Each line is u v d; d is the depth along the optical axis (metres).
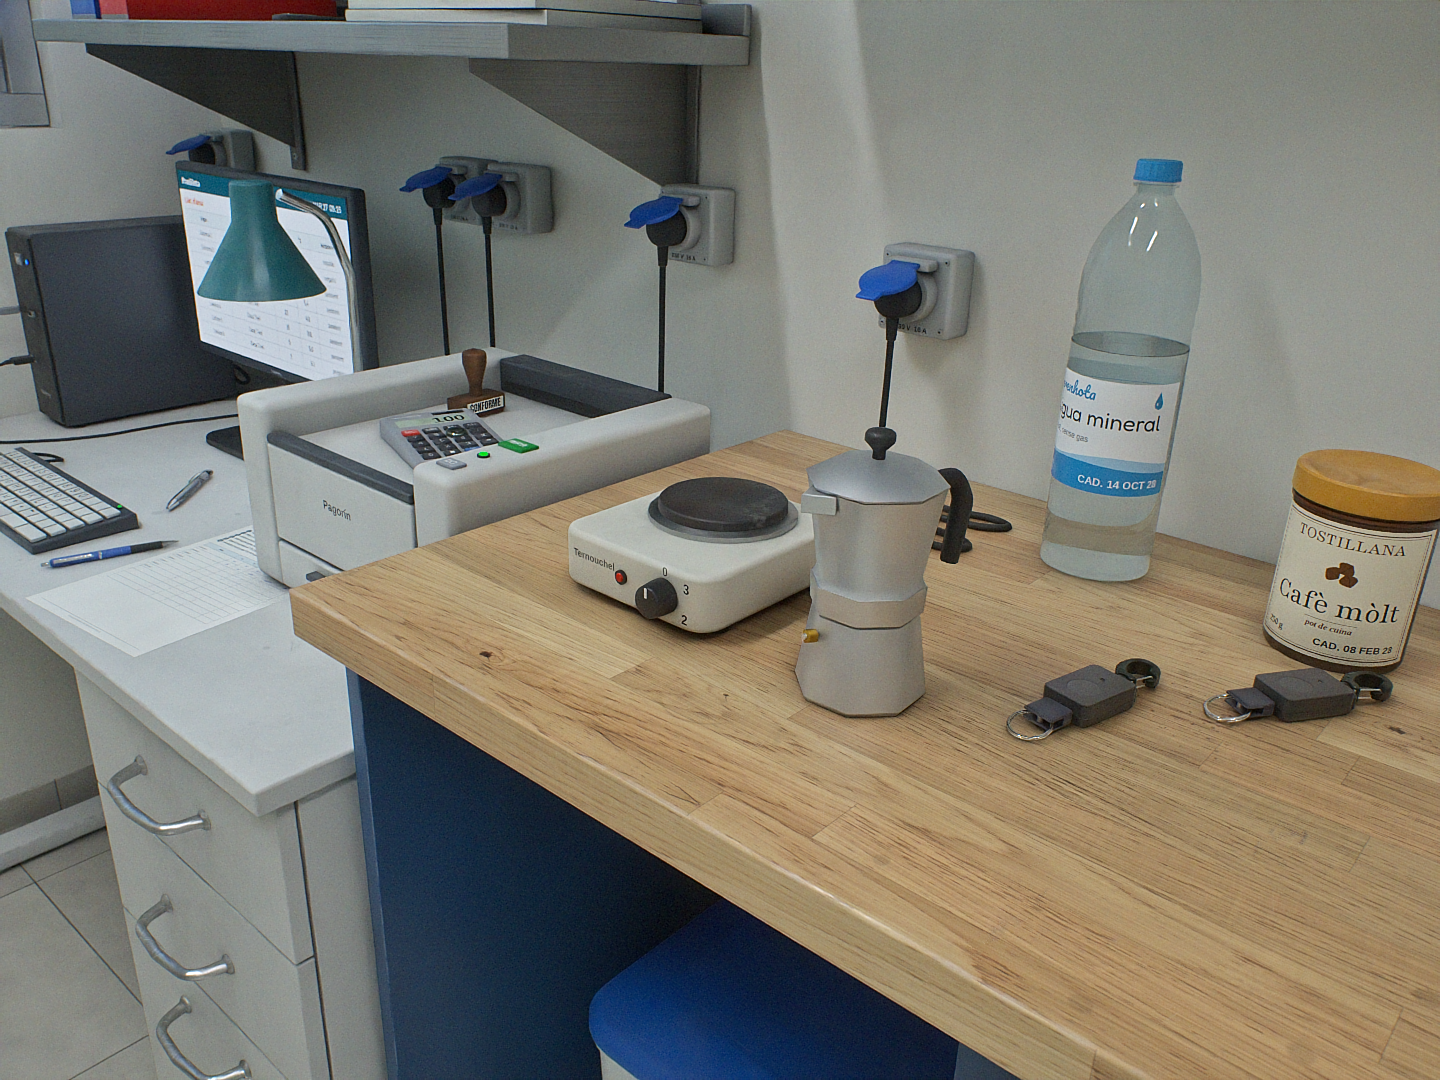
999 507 1.077
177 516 1.442
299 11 1.553
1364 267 0.876
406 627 0.814
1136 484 0.890
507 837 1.099
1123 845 0.609
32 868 1.922
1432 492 0.745
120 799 1.074
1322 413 0.923
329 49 1.125
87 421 1.759
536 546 0.956
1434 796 0.661
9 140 1.709
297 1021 1.040
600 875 1.226
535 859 1.139
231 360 1.903
